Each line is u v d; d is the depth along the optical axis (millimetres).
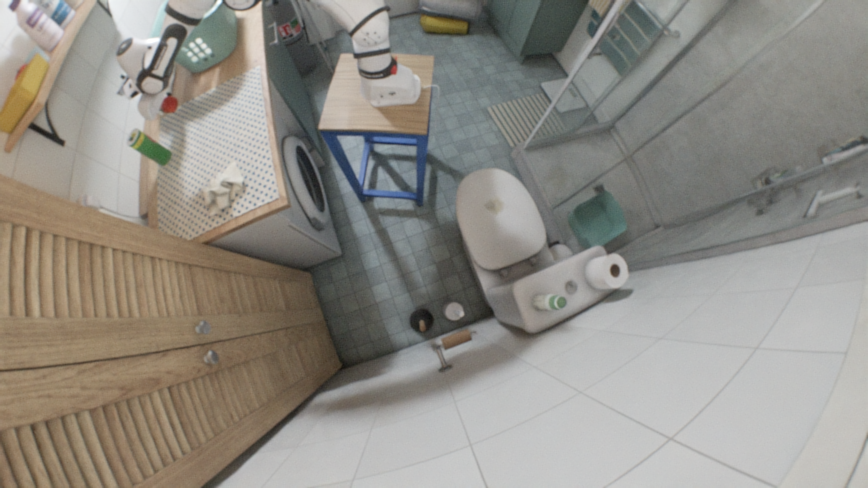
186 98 823
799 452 64
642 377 330
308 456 474
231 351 627
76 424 168
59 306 210
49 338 175
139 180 758
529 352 698
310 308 1341
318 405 868
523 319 808
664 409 238
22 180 269
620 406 296
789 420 95
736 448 122
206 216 733
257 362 728
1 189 120
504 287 943
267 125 794
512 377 581
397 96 909
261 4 938
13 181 141
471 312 1583
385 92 881
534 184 1609
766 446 97
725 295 380
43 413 124
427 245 1648
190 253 591
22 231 159
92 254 300
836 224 209
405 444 440
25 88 179
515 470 273
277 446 556
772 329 207
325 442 534
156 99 623
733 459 115
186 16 395
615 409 296
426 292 1599
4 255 124
